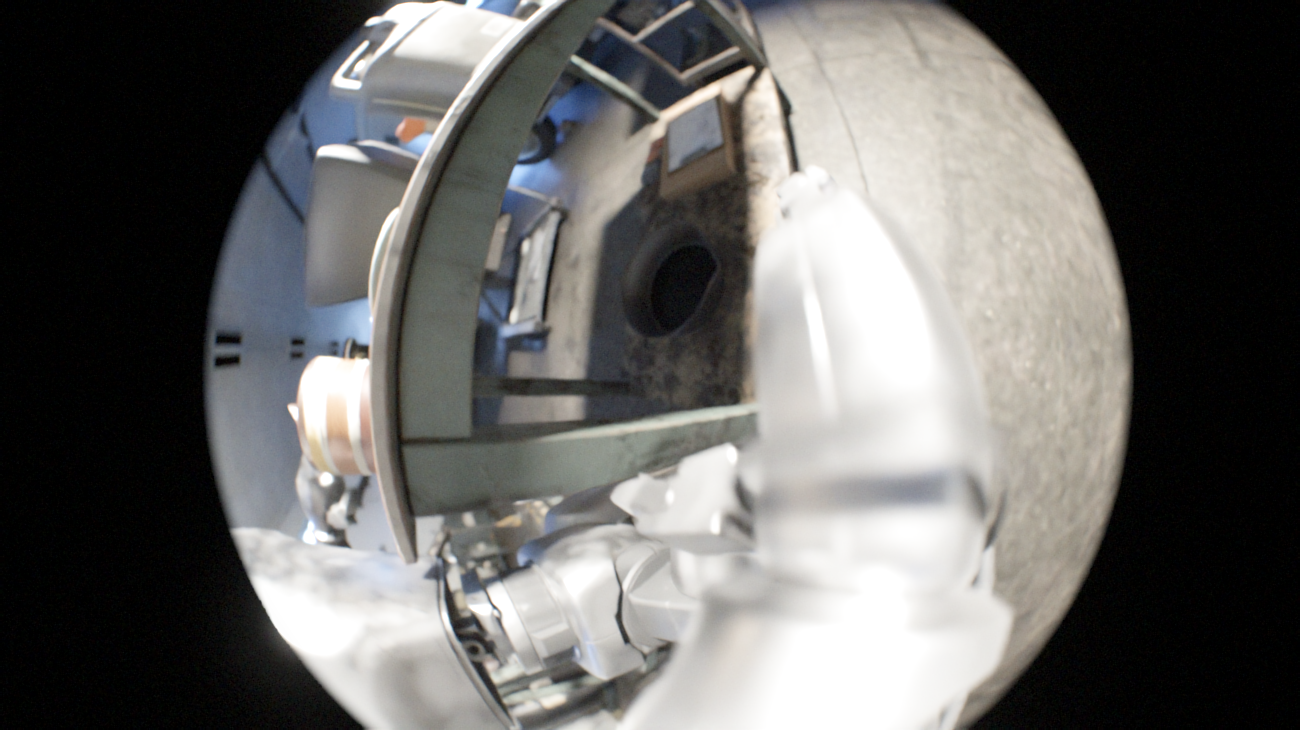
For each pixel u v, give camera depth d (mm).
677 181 727
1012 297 300
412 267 104
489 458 145
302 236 1719
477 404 4564
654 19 529
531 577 148
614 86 681
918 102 345
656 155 845
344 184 88
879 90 434
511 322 2233
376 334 80
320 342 3887
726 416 350
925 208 458
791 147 734
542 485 173
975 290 388
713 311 674
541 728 785
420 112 128
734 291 649
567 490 188
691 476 78
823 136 642
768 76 525
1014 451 289
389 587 65
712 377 686
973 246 371
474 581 134
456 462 129
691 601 127
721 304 674
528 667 95
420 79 84
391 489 85
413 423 113
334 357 5098
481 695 52
